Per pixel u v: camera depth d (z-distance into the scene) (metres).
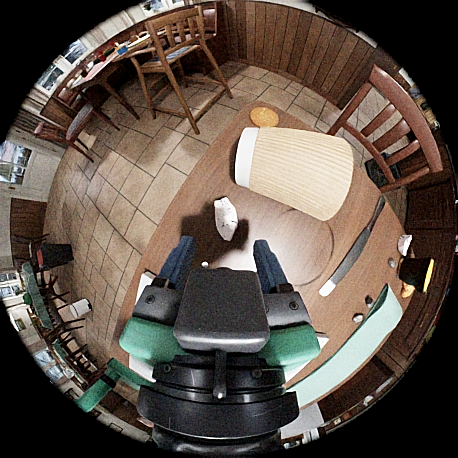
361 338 0.157
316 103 0.906
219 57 0.875
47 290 0.870
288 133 0.114
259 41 0.581
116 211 1.031
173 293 0.059
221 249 0.199
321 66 0.550
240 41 0.650
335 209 0.113
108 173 1.057
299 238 0.190
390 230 0.170
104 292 1.034
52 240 1.182
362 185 0.181
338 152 0.095
